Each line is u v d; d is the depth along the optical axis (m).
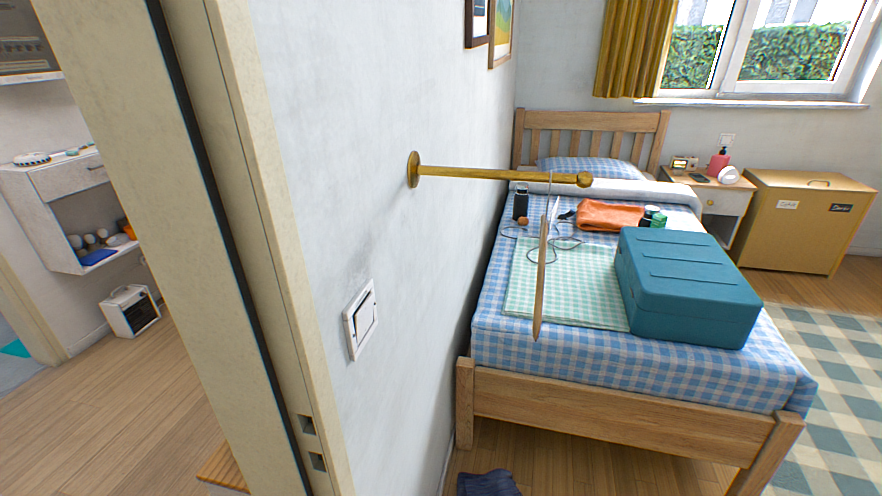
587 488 1.364
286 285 0.365
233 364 0.420
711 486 1.360
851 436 1.507
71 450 1.533
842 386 1.714
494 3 1.345
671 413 1.176
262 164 0.314
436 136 0.850
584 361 1.202
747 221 2.459
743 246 2.470
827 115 2.368
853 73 2.338
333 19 0.410
